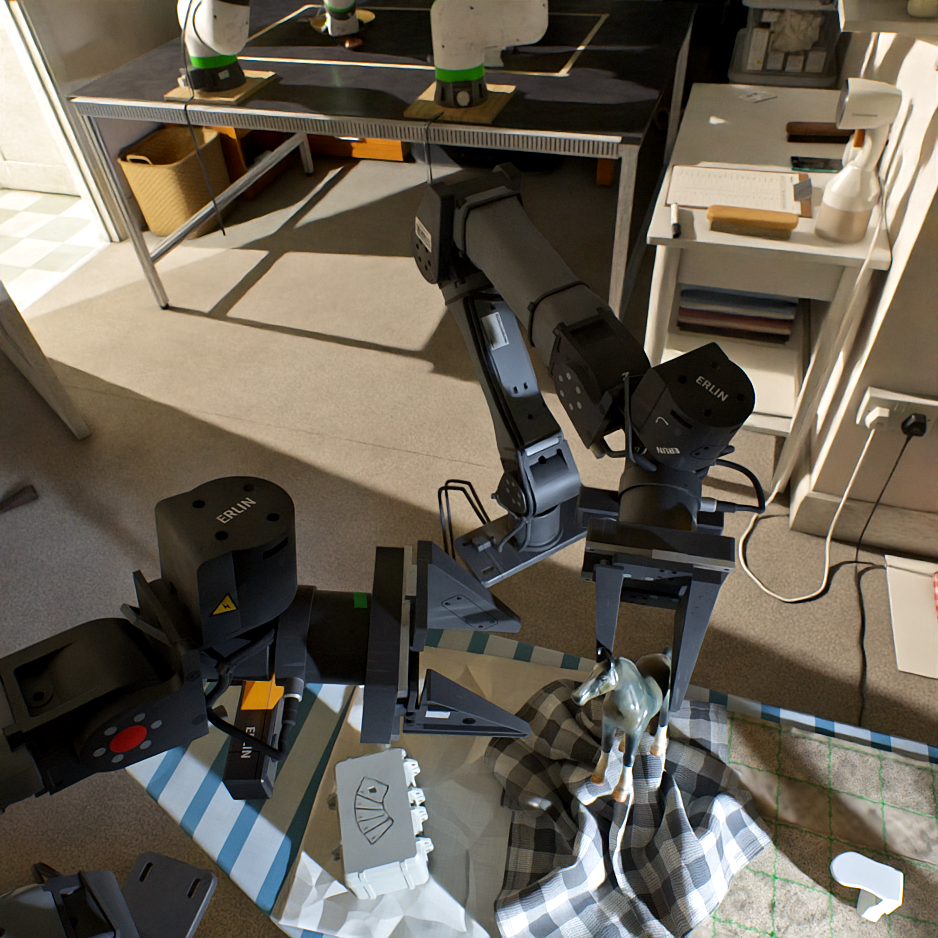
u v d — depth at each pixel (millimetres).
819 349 1685
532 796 626
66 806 1525
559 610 1803
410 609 443
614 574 488
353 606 431
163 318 2830
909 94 1600
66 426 2401
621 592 529
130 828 1487
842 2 1327
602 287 2823
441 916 599
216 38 1969
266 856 640
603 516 626
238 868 634
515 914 572
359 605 432
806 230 1575
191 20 2014
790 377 2028
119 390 2522
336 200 3480
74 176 3120
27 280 3097
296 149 3947
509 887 604
